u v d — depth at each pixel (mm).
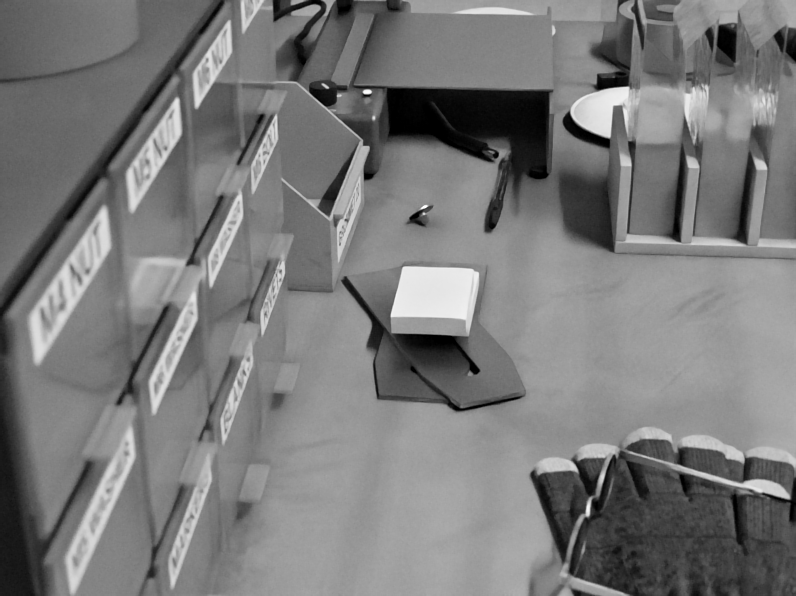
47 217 436
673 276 986
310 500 755
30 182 461
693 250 1012
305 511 747
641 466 755
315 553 715
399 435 811
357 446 801
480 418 826
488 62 1214
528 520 738
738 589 665
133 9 587
